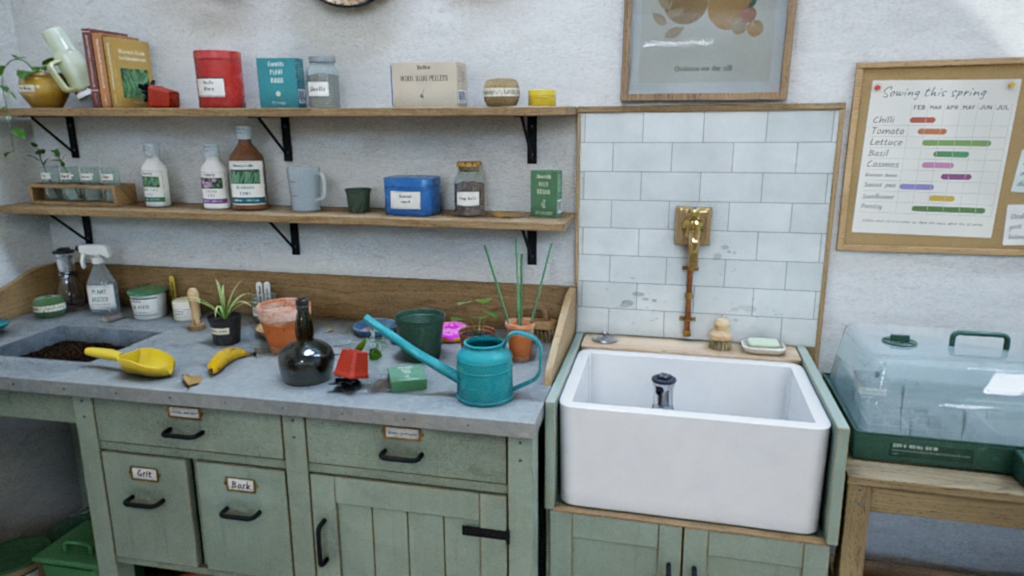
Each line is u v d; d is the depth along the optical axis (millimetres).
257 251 2167
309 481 1604
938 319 1768
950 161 1674
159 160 2063
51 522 2387
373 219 1847
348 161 2030
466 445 1485
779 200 1777
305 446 1580
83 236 2267
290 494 1620
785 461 1430
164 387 1611
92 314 2205
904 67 1648
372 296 2085
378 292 2078
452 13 1865
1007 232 1682
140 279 2259
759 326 1861
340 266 2114
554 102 1748
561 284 1969
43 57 2178
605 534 1546
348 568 1639
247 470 1631
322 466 1589
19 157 2206
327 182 2060
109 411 1683
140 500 1725
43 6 2137
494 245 1988
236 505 1662
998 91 1621
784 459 1430
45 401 1733
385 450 1527
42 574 2038
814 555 1448
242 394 1566
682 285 1882
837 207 1760
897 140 1689
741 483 1464
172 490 1695
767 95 1717
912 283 1762
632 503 1532
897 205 1721
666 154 1813
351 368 1559
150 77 2074
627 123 1817
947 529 1885
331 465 1583
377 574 1624
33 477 2310
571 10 1795
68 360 1928
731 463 1458
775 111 1731
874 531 1930
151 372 1641
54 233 2322
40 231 2287
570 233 1930
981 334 1505
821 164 1736
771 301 1839
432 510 1542
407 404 1502
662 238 1865
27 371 1723
